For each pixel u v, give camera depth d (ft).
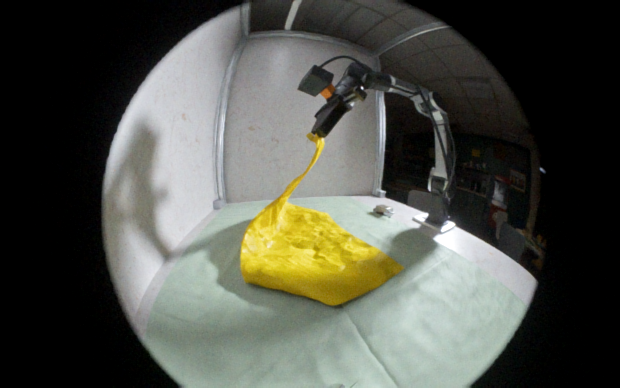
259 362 0.227
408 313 0.412
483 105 2.053
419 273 0.604
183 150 0.747
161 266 0.428
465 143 7.016
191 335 0.200
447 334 0.248
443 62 1.470
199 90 0.634
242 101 1.411
